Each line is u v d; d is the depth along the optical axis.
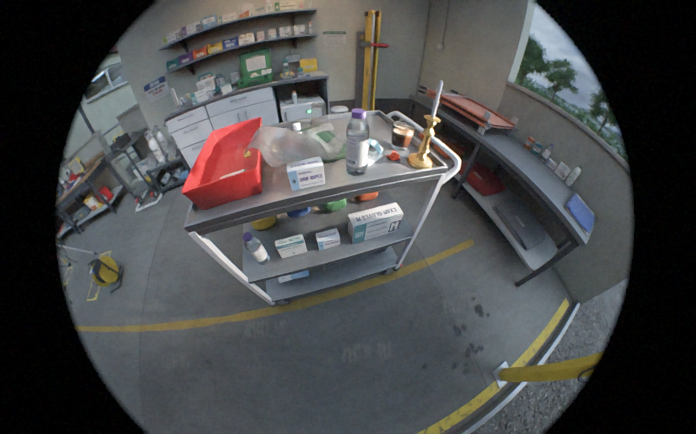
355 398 0.749
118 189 1.676
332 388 0.786
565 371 0.310
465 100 1.520
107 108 1.670
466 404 0.650
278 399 0.725
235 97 1.402
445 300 1.092
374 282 1.195
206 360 0.805
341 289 1.167
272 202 0.426
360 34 1.660
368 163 0.546
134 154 2.822
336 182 0.504
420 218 0.727
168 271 1.166
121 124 1.252
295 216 0.863
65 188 0.849
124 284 1.012
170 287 1.082
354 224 0.719
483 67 1.308
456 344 0.902
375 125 0.757
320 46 1.704
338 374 0.838
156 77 1.165
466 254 1.306
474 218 1.541
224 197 0.436
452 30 1.376
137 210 1.633
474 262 1.258
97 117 1.447
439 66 1.870
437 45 1.708
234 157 0.605
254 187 0.451
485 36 1.069
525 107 1.086
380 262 1.071
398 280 1.200
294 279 1.002
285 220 0.882
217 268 1.225
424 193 1.737
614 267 0.503
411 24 1.631
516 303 1.008
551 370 0.385
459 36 1.347
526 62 11.478
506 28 0.815
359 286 1.179
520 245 1.086
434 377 0.792
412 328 0.995
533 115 1.041
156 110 1.446
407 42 1.847
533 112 1.029
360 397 0.752
